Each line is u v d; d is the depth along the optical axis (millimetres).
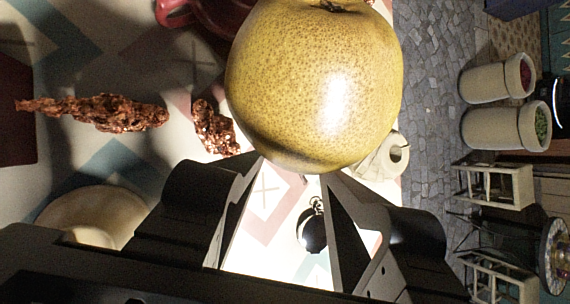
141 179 207
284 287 56
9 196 169
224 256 91
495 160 2214
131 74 206
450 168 1845
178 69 224
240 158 108
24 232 50
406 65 1619
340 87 67
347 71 66
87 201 177
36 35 178
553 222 1353
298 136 75
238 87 81
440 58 1820
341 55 65
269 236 264
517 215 1839
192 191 67
